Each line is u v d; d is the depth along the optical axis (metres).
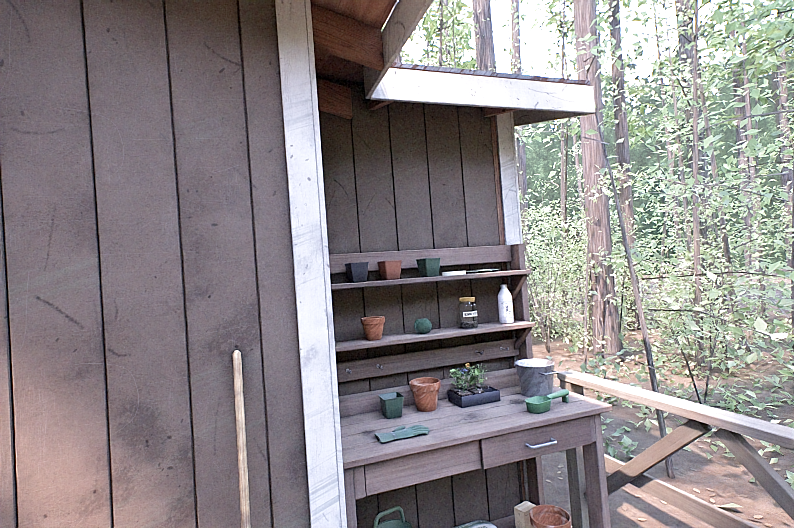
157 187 1.233
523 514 2.039
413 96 1.919
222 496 1.252
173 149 1.252
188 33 1.278
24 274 1.126
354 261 2.078
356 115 2.165
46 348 1.134
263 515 1.286
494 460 1.685
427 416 1.882
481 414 1.857
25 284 1.125
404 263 2.161
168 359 1.223
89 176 1.181
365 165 2.168
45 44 1.163
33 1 1.160
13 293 1.117
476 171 2.374
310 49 1.375
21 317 1.120
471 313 2.140
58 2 1.177
